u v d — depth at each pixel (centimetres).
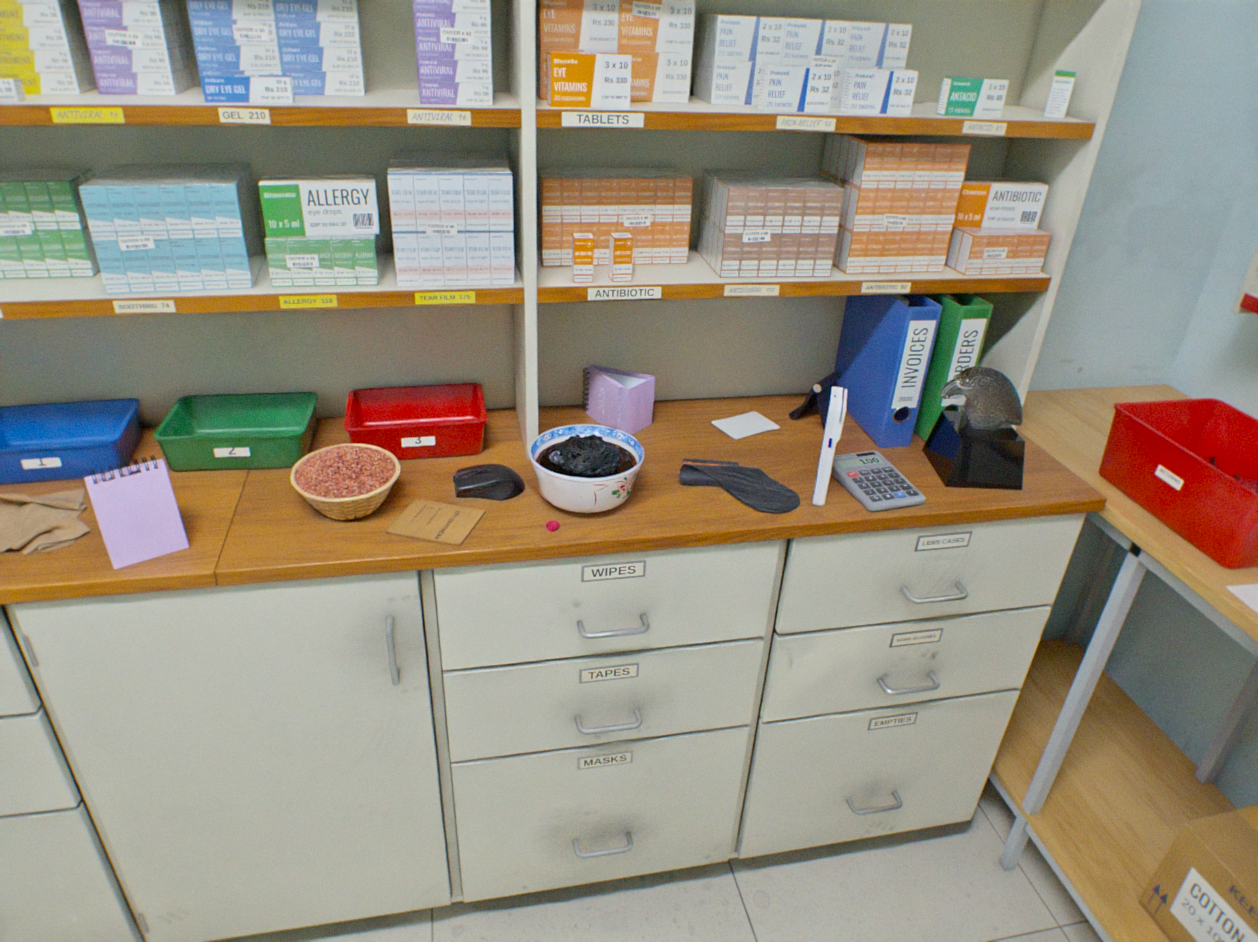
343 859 140.0
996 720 157.1
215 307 113.9
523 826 144.9
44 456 121.1
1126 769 175.4
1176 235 166.2
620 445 128.5
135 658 112.4
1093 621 211.3
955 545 132.2
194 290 114.5
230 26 107.4
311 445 136.8
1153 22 143.8
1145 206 161.5
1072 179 132.1
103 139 118.5
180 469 127.2
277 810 131.4
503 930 158.4
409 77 122.7
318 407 144.9
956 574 135.7
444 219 116.0
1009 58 138.8
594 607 123.9
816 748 150.3
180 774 123.9
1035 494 132.8
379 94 117.0
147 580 105.7
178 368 136.7
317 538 114.4
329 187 113.6
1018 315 147.1
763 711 143.5
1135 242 165.1
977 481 133.2
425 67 107.2
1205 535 123.5
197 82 117.5
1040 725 185.5
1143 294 171.7
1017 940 160.4
